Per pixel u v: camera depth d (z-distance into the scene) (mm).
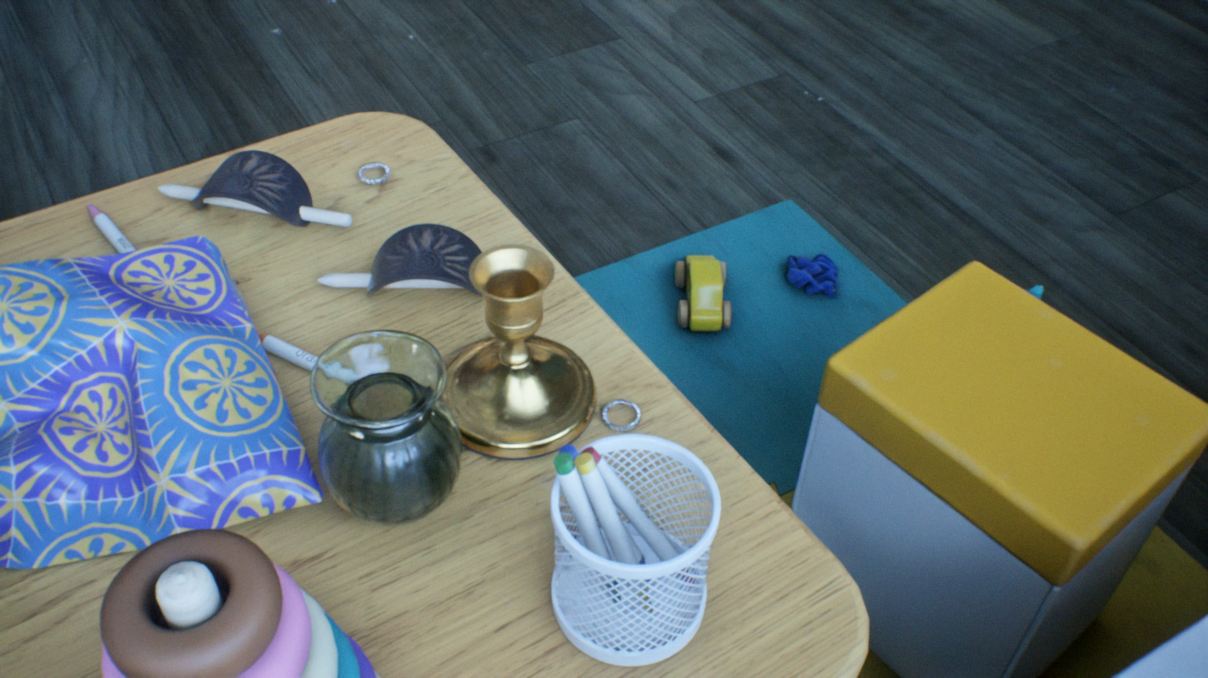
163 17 1863
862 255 1480
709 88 1758
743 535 540
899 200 1567
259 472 530
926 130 1692
